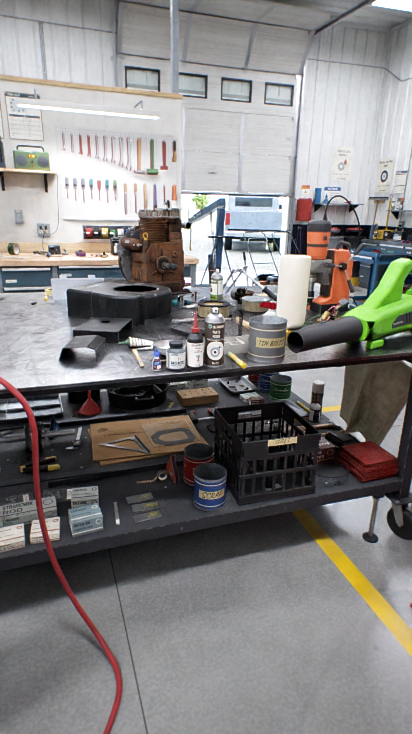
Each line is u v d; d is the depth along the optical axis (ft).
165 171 16.052
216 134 26.313
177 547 6.721
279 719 4.554
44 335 6.054
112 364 5.031
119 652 5.166
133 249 8.062
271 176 28.039
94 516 5.490
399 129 27.768
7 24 22.161
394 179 28.406
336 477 6.464
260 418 7.001
